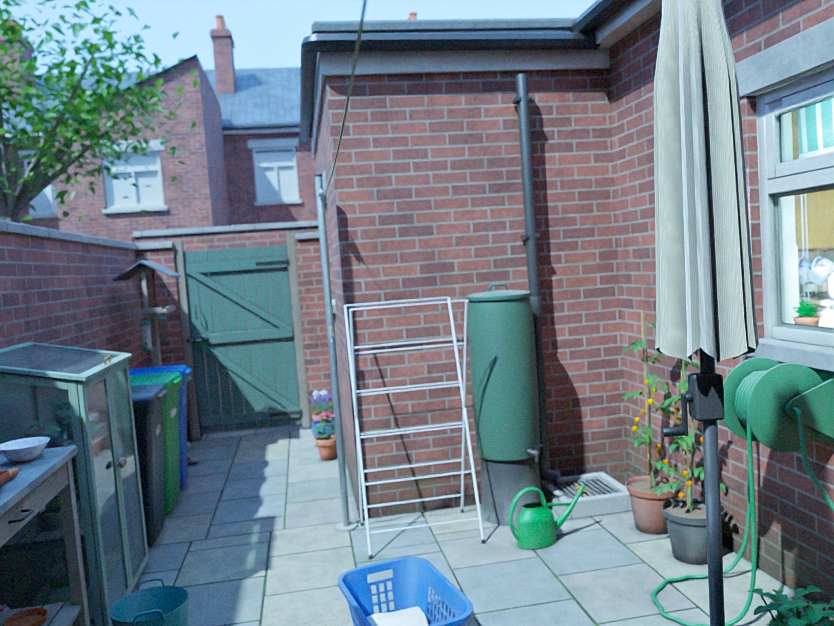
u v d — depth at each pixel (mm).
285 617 3017
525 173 4065
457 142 4094
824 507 2719
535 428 3893
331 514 4252
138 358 6018
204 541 3959
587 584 3121
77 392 2826
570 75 4184
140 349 6119
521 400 3820
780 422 2578
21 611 2610
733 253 1666
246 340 6484
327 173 4637
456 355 3917
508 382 3800
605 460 4372
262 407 6567
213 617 3062
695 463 3622
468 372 4189
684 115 1663
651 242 3886
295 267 6518
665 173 1730
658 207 1772
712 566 1817
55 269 4143
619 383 4357
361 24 770
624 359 4336
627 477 4405
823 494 2483
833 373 2597
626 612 2855
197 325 6424
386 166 4033
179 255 6339
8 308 3431
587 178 4240
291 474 5157
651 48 3712
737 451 3253
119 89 8500
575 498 3668
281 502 4540
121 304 5600
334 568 3479
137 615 2607
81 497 2852
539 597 3034
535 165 4181
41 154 8349
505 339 3784
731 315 1683
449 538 3755
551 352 4269
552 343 4267
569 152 4212
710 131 1690
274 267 6487
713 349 1678
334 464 5341
